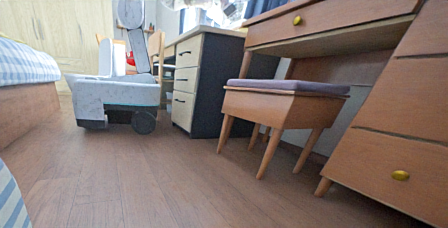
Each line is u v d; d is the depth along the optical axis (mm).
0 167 188
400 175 444
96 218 504
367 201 681
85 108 1163
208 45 998
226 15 1170
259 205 612
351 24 526
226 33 986
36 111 1353
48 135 1144
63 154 890
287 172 873
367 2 490
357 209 629
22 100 1147
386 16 460
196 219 528
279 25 738
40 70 1293
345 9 536
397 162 464
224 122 954
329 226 539
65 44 3062
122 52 2081
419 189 434
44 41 2962
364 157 524
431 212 421
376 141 498
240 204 610
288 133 1179
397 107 456
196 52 1043
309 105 627
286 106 612
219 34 986
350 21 527
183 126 1325
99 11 2982
